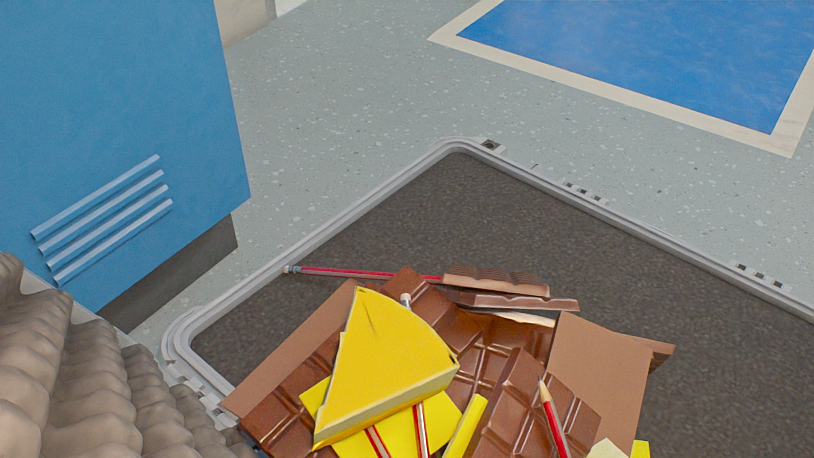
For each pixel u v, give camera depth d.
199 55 0.619
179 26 0.588
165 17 0.572
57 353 0.243
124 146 0.589
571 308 0.442
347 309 0.563
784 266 0.840
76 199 0.569
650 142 1.037
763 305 0.589
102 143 0.569
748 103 1.114
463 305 0.498
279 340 0.558
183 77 0.614
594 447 0.424
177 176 0.656
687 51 1.246
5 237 0.527
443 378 0.386
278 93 1.137
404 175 0.712
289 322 0.572
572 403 0.419
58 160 0.540
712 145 1.033
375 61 1.220
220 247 0.830
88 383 0.277
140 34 0.558
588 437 0.412
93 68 0.534
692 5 1.396
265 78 1.174
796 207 0.925
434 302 0.466
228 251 0.846
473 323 0.459
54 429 0.212
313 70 1.195
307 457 0.405
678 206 0.925
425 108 1.105
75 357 0.339
